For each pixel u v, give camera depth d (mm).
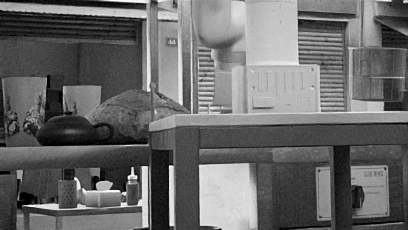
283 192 2054
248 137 1390
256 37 1605
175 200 1365
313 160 2086
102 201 4992
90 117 2036
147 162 1834
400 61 2441
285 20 1607
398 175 2186
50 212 4924
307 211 2075
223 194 2096
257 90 1546
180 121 1373
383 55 2545
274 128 1398
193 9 1872
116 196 5044
